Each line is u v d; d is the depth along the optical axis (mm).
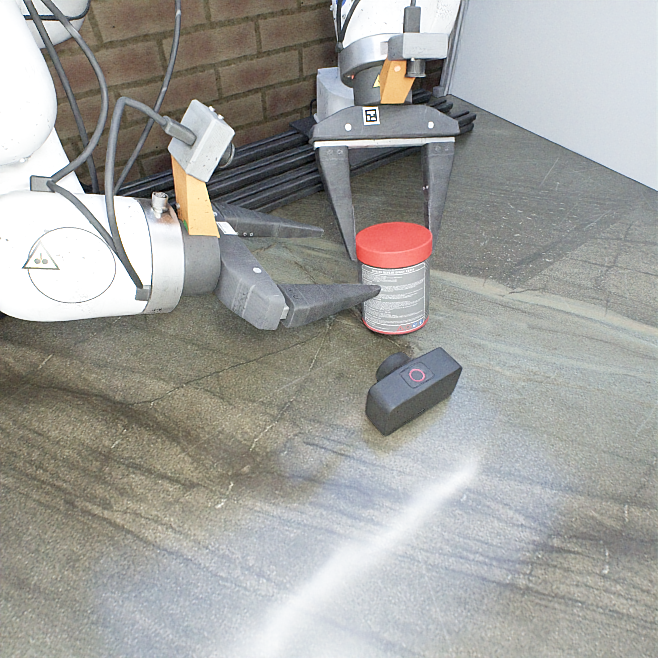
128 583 363
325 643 340
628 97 735
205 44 970
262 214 416
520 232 678
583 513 408
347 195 433
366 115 419
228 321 548
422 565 377
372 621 350
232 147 289
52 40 448
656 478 432
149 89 957
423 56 341
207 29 954
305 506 406
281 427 457
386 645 340
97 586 361
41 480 415
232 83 1057
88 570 368
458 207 716
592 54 748
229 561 375
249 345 524
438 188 453
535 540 392
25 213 238
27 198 244
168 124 254
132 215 275
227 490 414
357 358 516
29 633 340
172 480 418
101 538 384
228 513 400
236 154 747
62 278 250
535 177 781
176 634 342
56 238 244
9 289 241
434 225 460
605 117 775
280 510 403
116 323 541
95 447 438
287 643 340
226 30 978
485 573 374
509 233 676
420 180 765
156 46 916
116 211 270
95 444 440
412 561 379
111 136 232
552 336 545
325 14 1092
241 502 407
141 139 332
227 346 523
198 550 380
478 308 573
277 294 306
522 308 575
